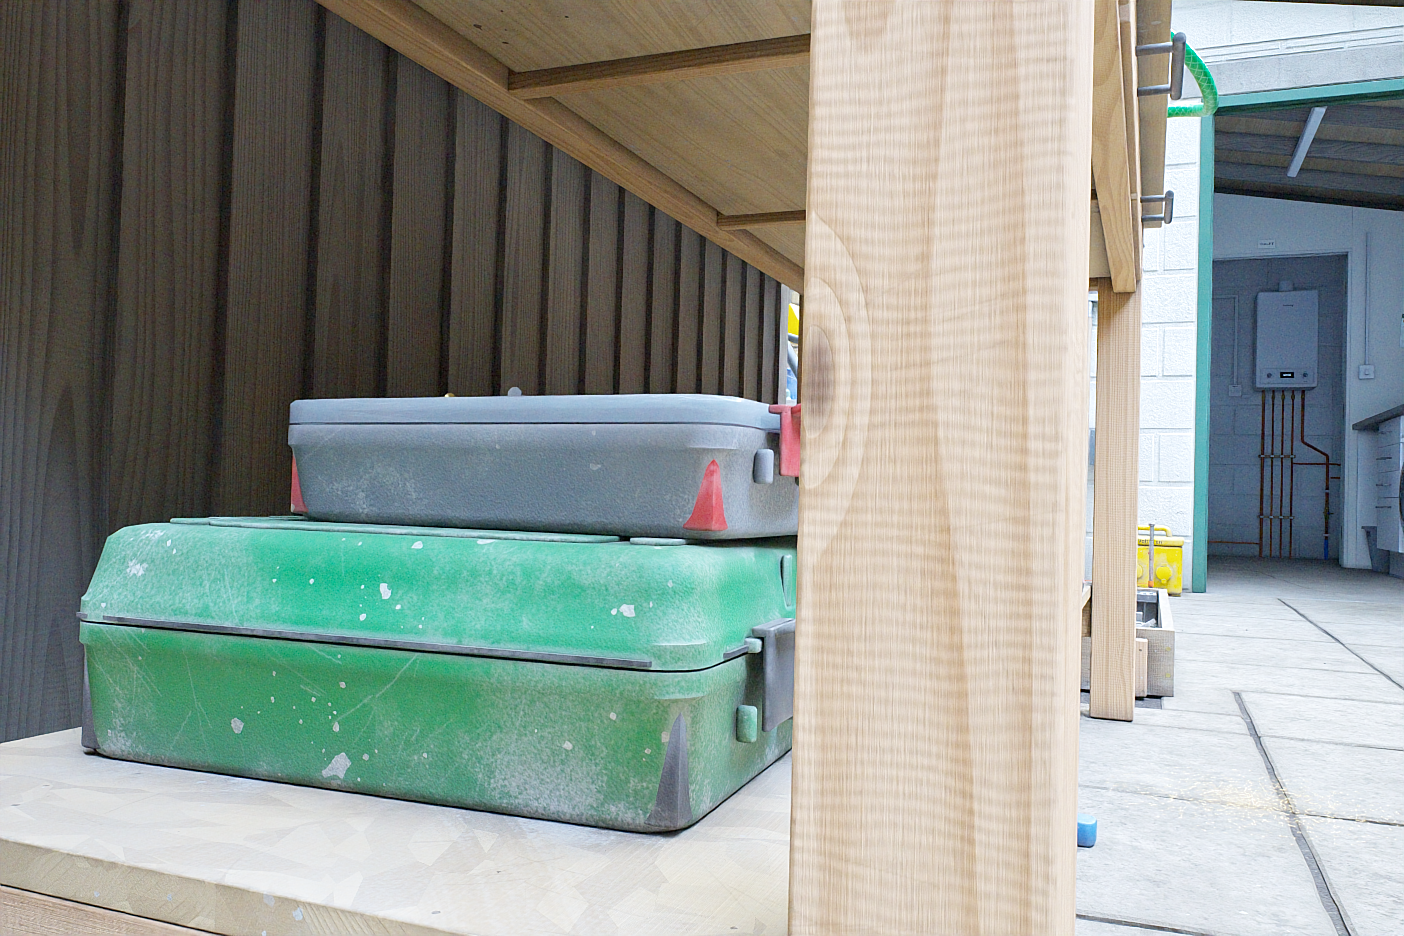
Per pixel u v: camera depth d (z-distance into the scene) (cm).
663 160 125.9
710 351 176.3
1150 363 466.6
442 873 39.0
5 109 67.4
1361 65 440.6
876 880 28.3
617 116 111.6
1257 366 795.4
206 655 50.7
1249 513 820.5
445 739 46.7
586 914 35.6
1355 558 693.7
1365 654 277.5
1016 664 27.1
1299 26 449.3
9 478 68.2
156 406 78.3
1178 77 108.0
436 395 109.7
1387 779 147.1
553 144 118.0
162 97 78.2
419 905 36.0
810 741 29.0
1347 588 508.0
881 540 28.5
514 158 120.9
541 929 34.3
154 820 44.2
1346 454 696.9
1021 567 27.2
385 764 47.8
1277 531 813.2
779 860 41.4
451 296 110.3
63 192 71.5
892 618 28.3
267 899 36.8
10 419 68.1
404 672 47.1
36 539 70.1
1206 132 461.0
